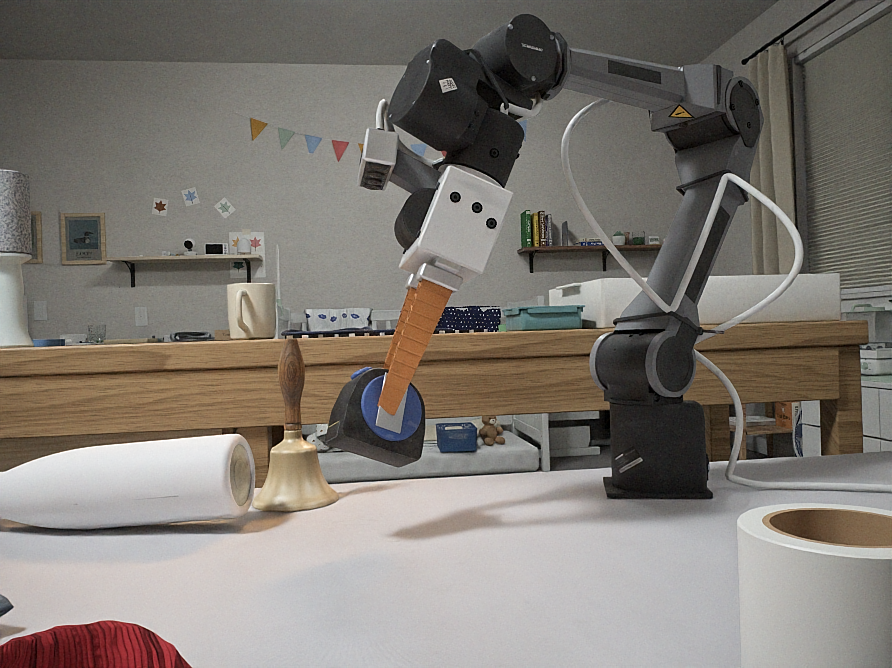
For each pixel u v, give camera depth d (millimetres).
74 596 457
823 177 3562
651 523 583
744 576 210
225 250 4297
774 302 1013
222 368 897
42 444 896
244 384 902
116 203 4317
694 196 756
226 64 4402
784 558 194
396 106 571
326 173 4478
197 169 4378
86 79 4297
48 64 4270
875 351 2732
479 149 576
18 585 482
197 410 895
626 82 671
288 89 4449
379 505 675
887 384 2451
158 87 4350
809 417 2881
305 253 4460
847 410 1016
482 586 452
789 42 3716
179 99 4366
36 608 439
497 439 3870
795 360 998
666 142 4764
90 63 4300
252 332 1215
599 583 450
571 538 549
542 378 951
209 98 4388
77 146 4289
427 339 553
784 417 3583
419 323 550
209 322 4385
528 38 593
